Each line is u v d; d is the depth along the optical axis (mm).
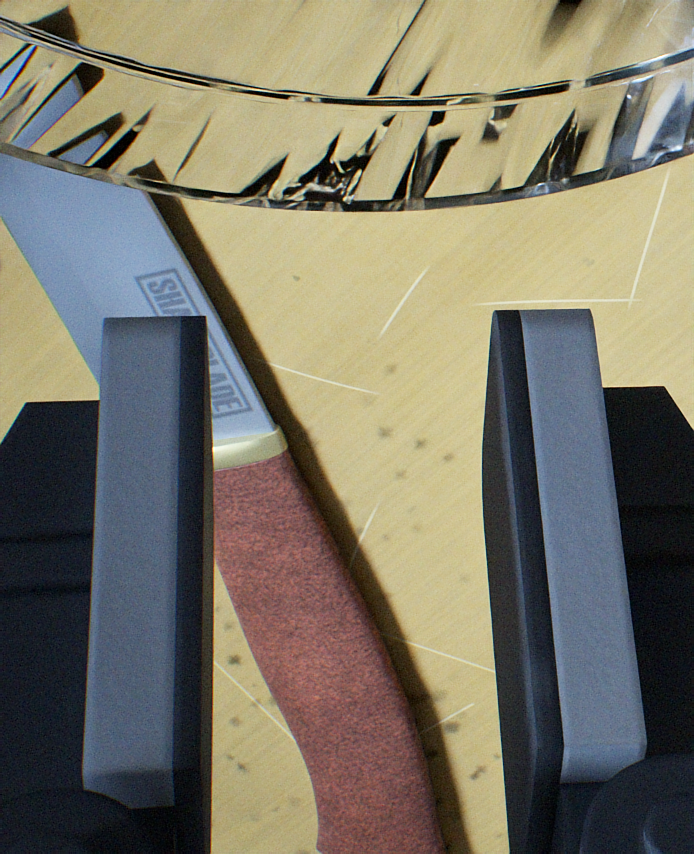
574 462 167
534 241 478
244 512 526
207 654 166
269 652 549
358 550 538
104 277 501
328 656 546
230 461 519
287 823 596
